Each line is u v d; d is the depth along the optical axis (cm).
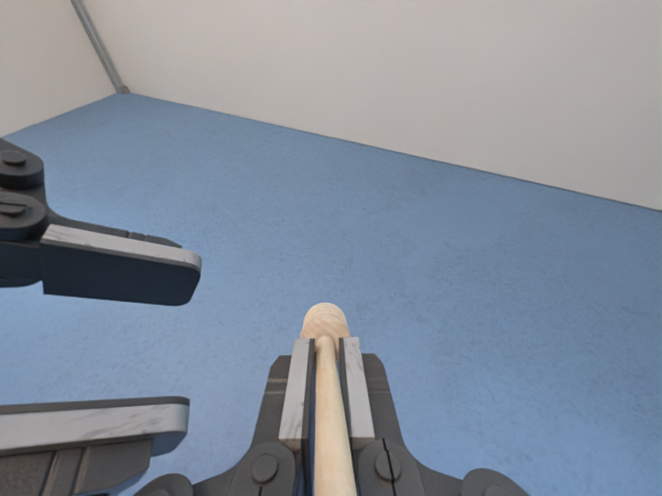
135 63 82.1
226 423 29.0
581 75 43.5
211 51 68.7
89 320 37.0
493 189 55.1
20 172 7.6
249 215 50.6
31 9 69.2
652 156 46.1
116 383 31.7
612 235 46.5
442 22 46.5
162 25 69.8
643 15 37.2
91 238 7.5
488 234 46.9
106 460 5.3
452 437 28.1
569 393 30.6
